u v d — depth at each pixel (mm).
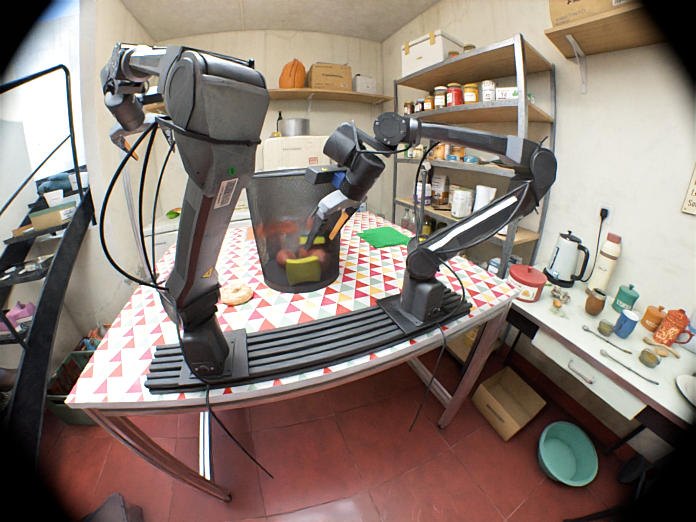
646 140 381
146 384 255
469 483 601
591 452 459
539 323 585
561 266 742
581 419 666
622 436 434
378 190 2670
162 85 128
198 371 284
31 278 477
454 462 718
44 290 517
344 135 373
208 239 212
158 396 266
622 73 373
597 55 430
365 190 415
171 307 253
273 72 1783
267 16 1320
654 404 197
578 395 721
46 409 537
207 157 150
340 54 1910
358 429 954
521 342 1161
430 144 1728
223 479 622
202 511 460
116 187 1056
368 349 406
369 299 582
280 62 1760
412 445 844
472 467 671
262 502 561
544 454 546
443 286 418
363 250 882
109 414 233
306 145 1626
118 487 410
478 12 864
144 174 160
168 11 869
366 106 2242
